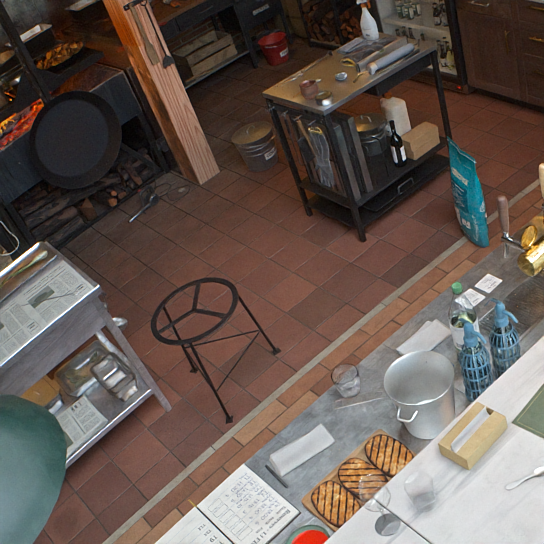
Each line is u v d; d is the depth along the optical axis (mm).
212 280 3470
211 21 6002
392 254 4145
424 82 5331
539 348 2198
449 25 4590
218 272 4362
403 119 4327
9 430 793
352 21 5544
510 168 4448
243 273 4307
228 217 4699
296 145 5092
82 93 4300
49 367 3093
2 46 4813
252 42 6243
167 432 3673
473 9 4381
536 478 1943
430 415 2126
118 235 4871
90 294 3031
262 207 4687
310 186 4276
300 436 2340
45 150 4387
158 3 5494
